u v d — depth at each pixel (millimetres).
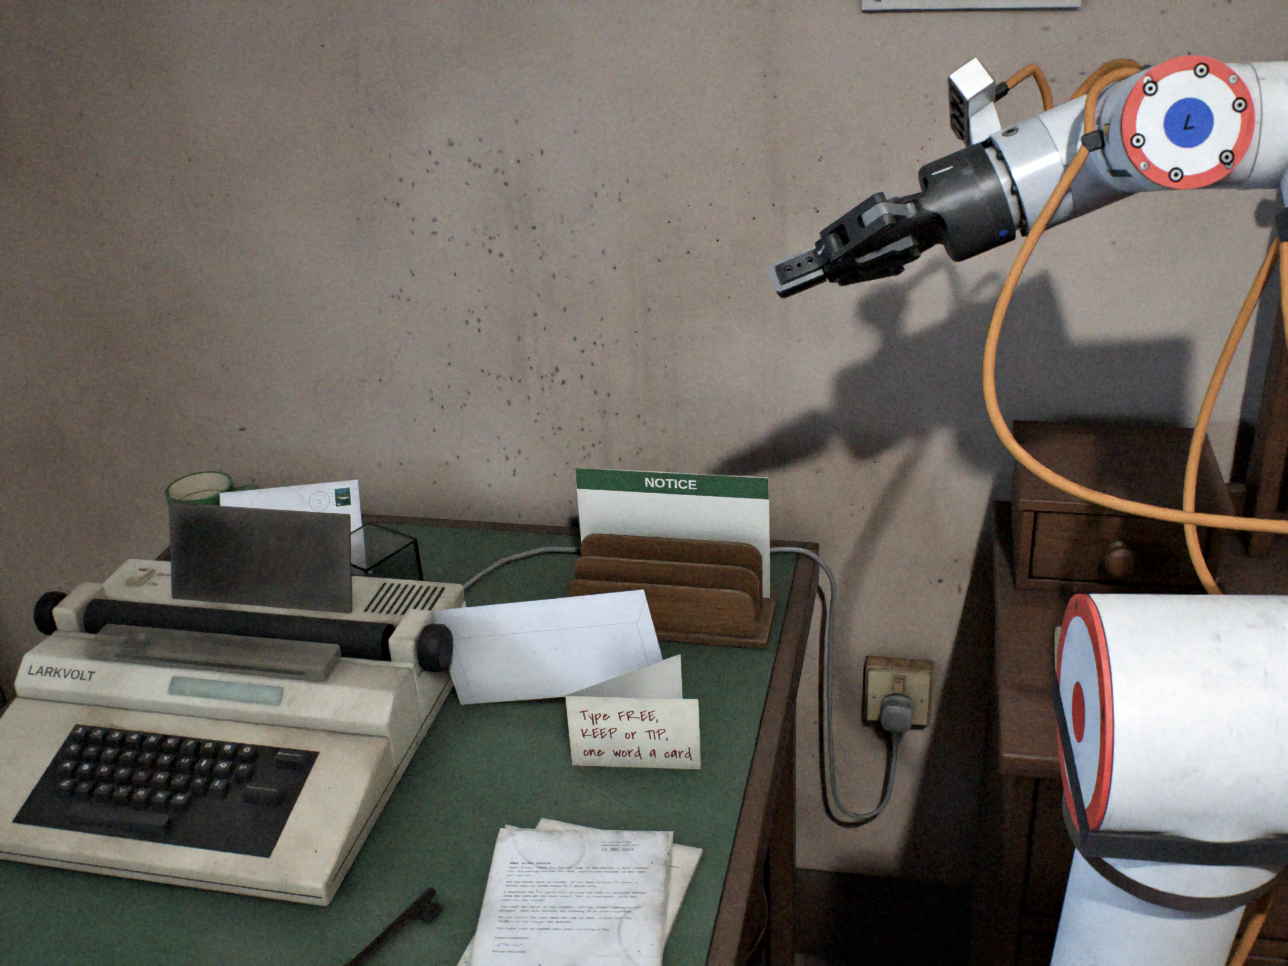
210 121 1523
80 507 1836
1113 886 678
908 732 1711
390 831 1165
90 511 1835
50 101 1555
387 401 1647
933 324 1451
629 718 1200
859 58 1338
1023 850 1168
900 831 1789
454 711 1316
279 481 1740
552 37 1395
